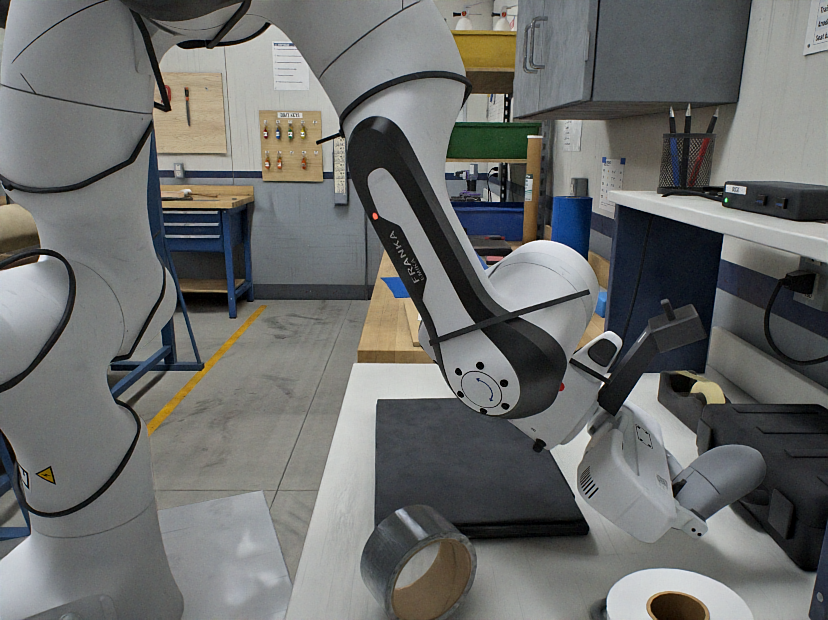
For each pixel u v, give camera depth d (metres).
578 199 1.865
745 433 0.743
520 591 0.596
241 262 5.327
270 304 5.252
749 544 0.671
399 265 0.475
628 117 1.791
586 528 0.676
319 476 2.536
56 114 0.463
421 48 0.452
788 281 0.891
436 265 0.453
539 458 0.799
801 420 0.778
